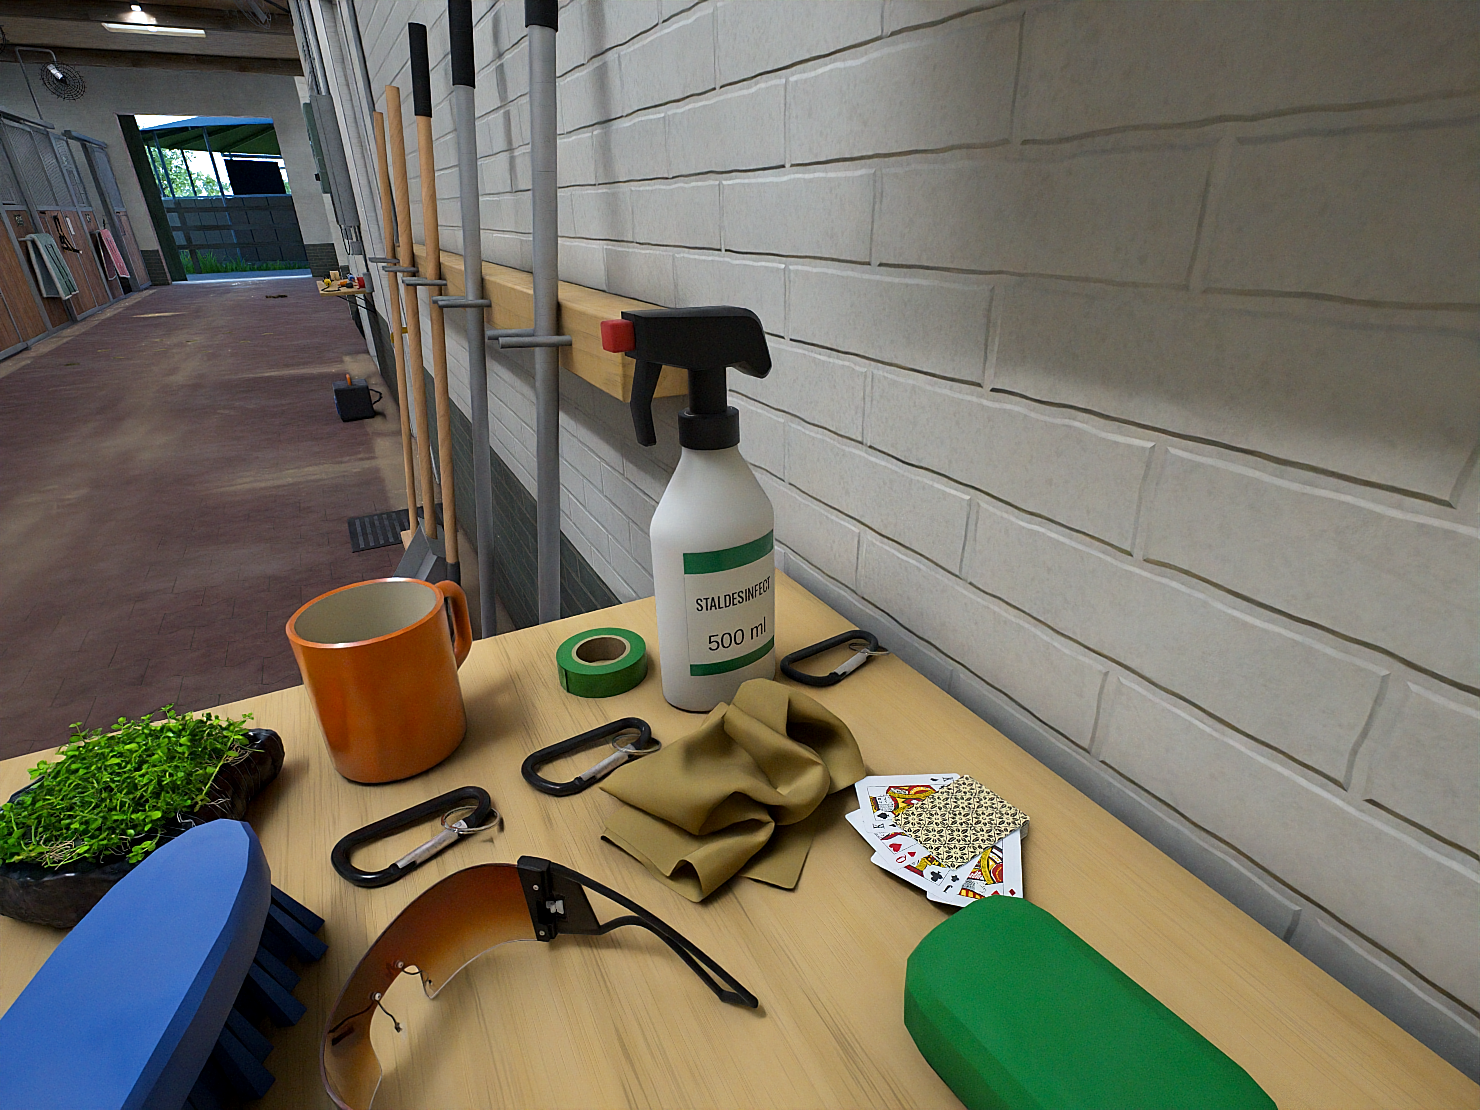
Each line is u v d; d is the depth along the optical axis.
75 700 2.140
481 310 1.269
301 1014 0.320
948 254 0.443
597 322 0.784
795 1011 0.315
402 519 3.308
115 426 4.919
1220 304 0.316
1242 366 0.314
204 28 10.273
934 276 0.457
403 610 0.480
